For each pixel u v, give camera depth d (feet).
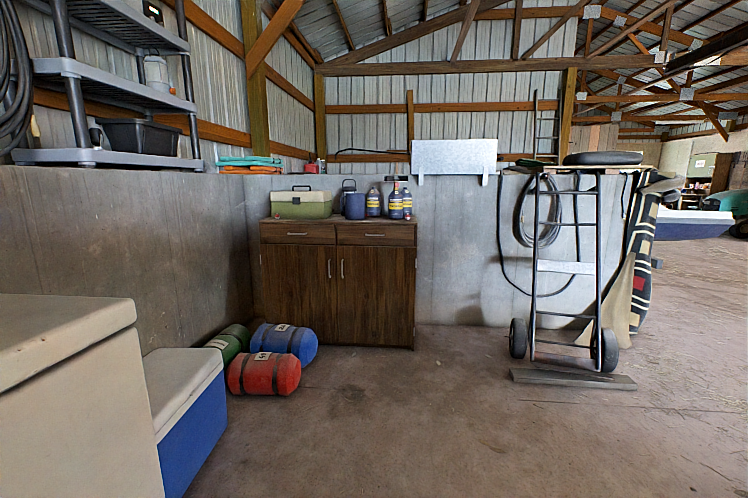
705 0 19.538
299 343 6.086
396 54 17.521
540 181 7.300
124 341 2.285
